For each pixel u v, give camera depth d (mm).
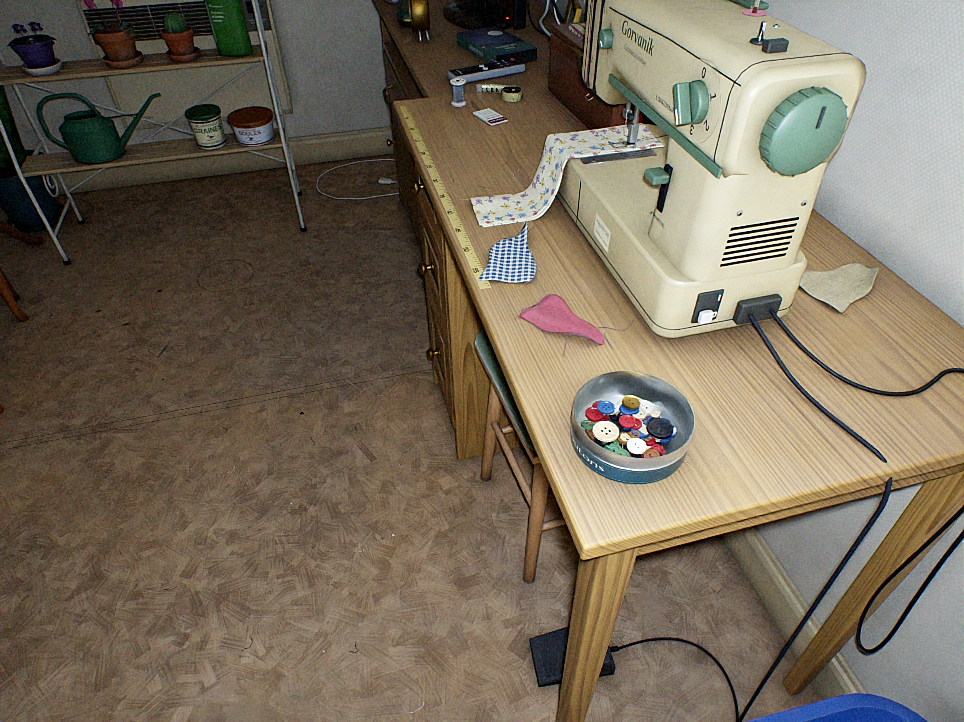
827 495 590
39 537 1394
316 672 1184
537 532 1205
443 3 1806
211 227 2316
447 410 1659
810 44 569
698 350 713
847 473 590
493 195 969
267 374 1760
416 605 1277
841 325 743
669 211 677
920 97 759
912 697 949
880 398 658
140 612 1270
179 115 2195
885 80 801
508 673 1181
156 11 2130
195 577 1323
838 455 605
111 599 1290
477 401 1421
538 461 1034
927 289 798
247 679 1176
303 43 2389
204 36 2207
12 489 1486
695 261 654
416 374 1757
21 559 1355
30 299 2012
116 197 2480
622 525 551
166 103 2312
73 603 1284
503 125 1154
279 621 1255
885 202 834
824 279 806
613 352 712
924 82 751
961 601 834
